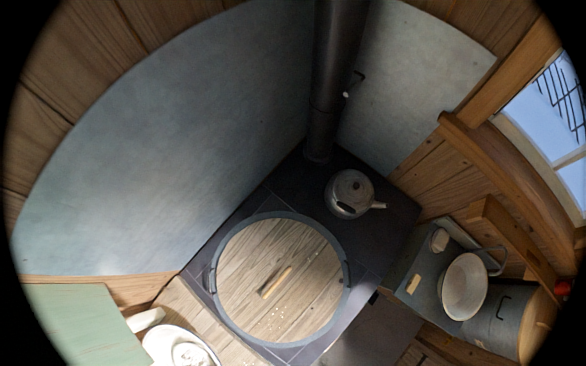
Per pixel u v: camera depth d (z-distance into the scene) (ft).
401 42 1.048
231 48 0.890
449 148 1.479
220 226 2.487
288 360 1.671
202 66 0.830
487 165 1.192
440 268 2.041
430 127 1.421
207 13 0.683
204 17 0.689
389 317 3.806
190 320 1.783
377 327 3.722
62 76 0.326
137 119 0.703
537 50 0.400
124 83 0.547
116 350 0.613
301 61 1.488
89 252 0.737
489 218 1.252
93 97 0.493
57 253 0.512
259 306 1.893
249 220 2.350
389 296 3.448
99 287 0.907
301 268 2.072
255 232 2.241
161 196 1.142
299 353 1.711
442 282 1.712
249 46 0.976
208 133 1.200
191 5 0.591
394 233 2.273
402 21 0.915
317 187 2.539
